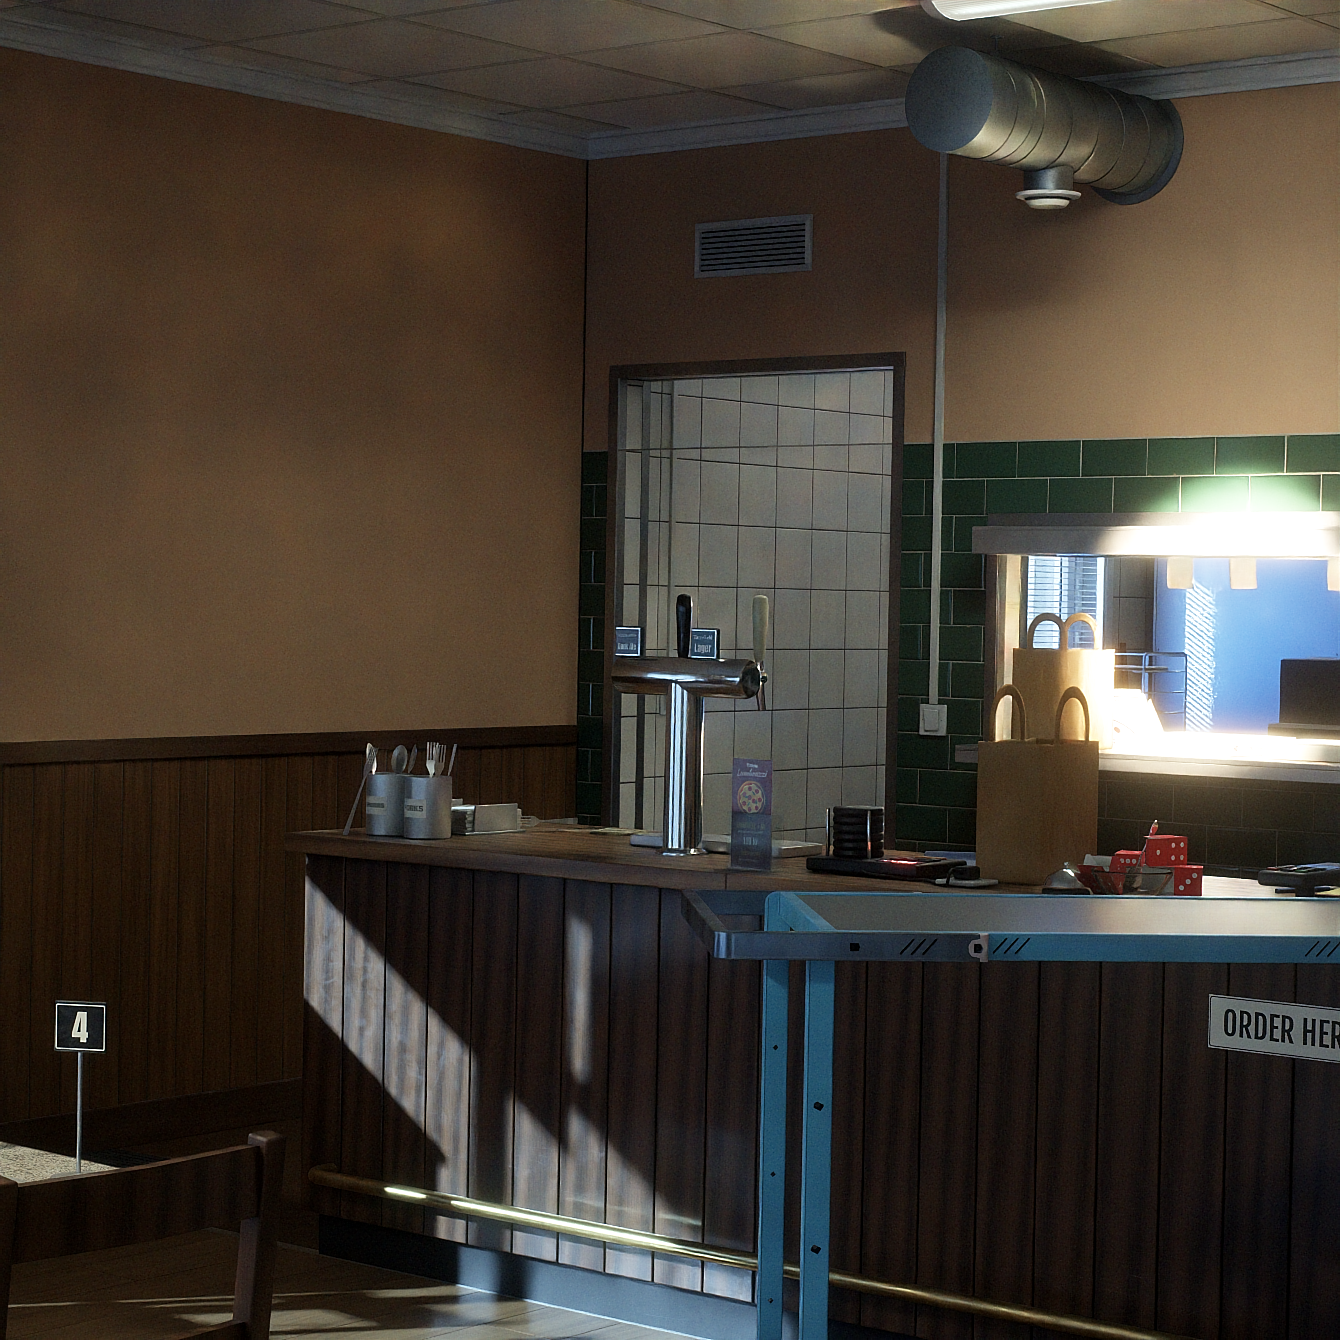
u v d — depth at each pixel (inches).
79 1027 137.11
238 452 311.62
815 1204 147.28
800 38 289.43
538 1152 235.88
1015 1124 207.56
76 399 294.75
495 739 342.40
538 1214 231.77
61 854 294.77
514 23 284.46
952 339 320.57
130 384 300.05
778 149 335.32
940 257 320.74
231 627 311.56
